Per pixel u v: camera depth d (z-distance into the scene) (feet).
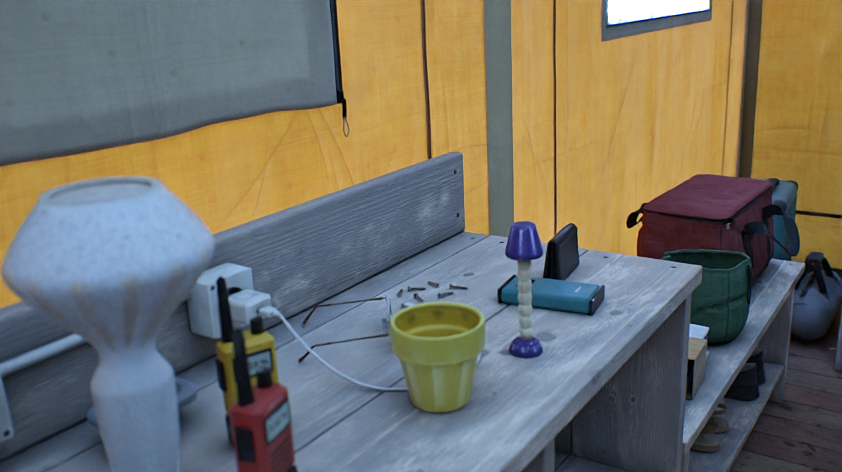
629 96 8.041
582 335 3.498
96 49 3.158
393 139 4.881
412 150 5.056
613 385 4.608
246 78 3.823
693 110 9.885
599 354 3.312
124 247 1.996
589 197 7.506
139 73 3.335
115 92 3.252
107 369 2.237
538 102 6.400
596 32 7.156
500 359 3.311
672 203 7.267
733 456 6.750
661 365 4.405
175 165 3.579
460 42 5.359
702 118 10.184
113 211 2.026
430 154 5.216
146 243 2.027
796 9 11.079
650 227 7.236
